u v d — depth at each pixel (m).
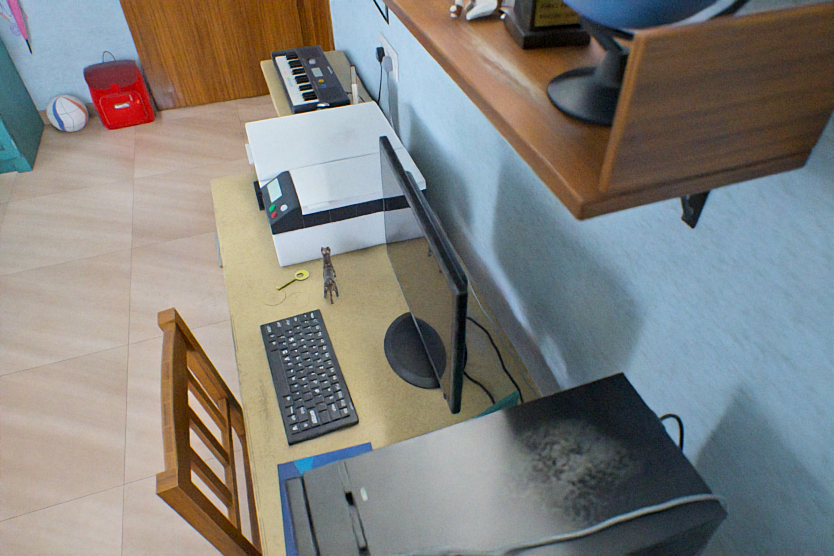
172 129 3.412
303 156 1.454
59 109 3.253
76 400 2.026
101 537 1.677
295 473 1.009
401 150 1.468
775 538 0.682
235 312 1.297
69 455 1.871
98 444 1.898
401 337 1.219
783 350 0.606
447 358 0.929
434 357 1.028
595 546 0.529
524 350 1.302
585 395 0.649
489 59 0.666
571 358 1.085
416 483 0.576
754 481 0.693
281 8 3.390
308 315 1.261
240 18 3.356
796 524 0.646
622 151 0.439
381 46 1.823
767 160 0.506
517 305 1.279
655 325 0.809
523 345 1.301
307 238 1.365
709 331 0.707
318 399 1.101
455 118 1.375
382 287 1.349
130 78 3.260
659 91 0.412
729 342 0.679
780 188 0.563
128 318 2.308
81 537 1.678
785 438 0.631
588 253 0.937
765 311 0.616
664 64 0.398
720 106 0.442
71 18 3.175
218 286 2.435
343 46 2.463
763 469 0.674
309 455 1.037
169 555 1.638
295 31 3.500
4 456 1.871
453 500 0.562
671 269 0.748
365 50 2.093
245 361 1.195
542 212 1.058
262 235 1.495
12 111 3.026
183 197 2.908
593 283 0.944
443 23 0.750
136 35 3.246
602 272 0.910
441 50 0.688
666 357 0.802
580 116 0.555
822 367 0.565
